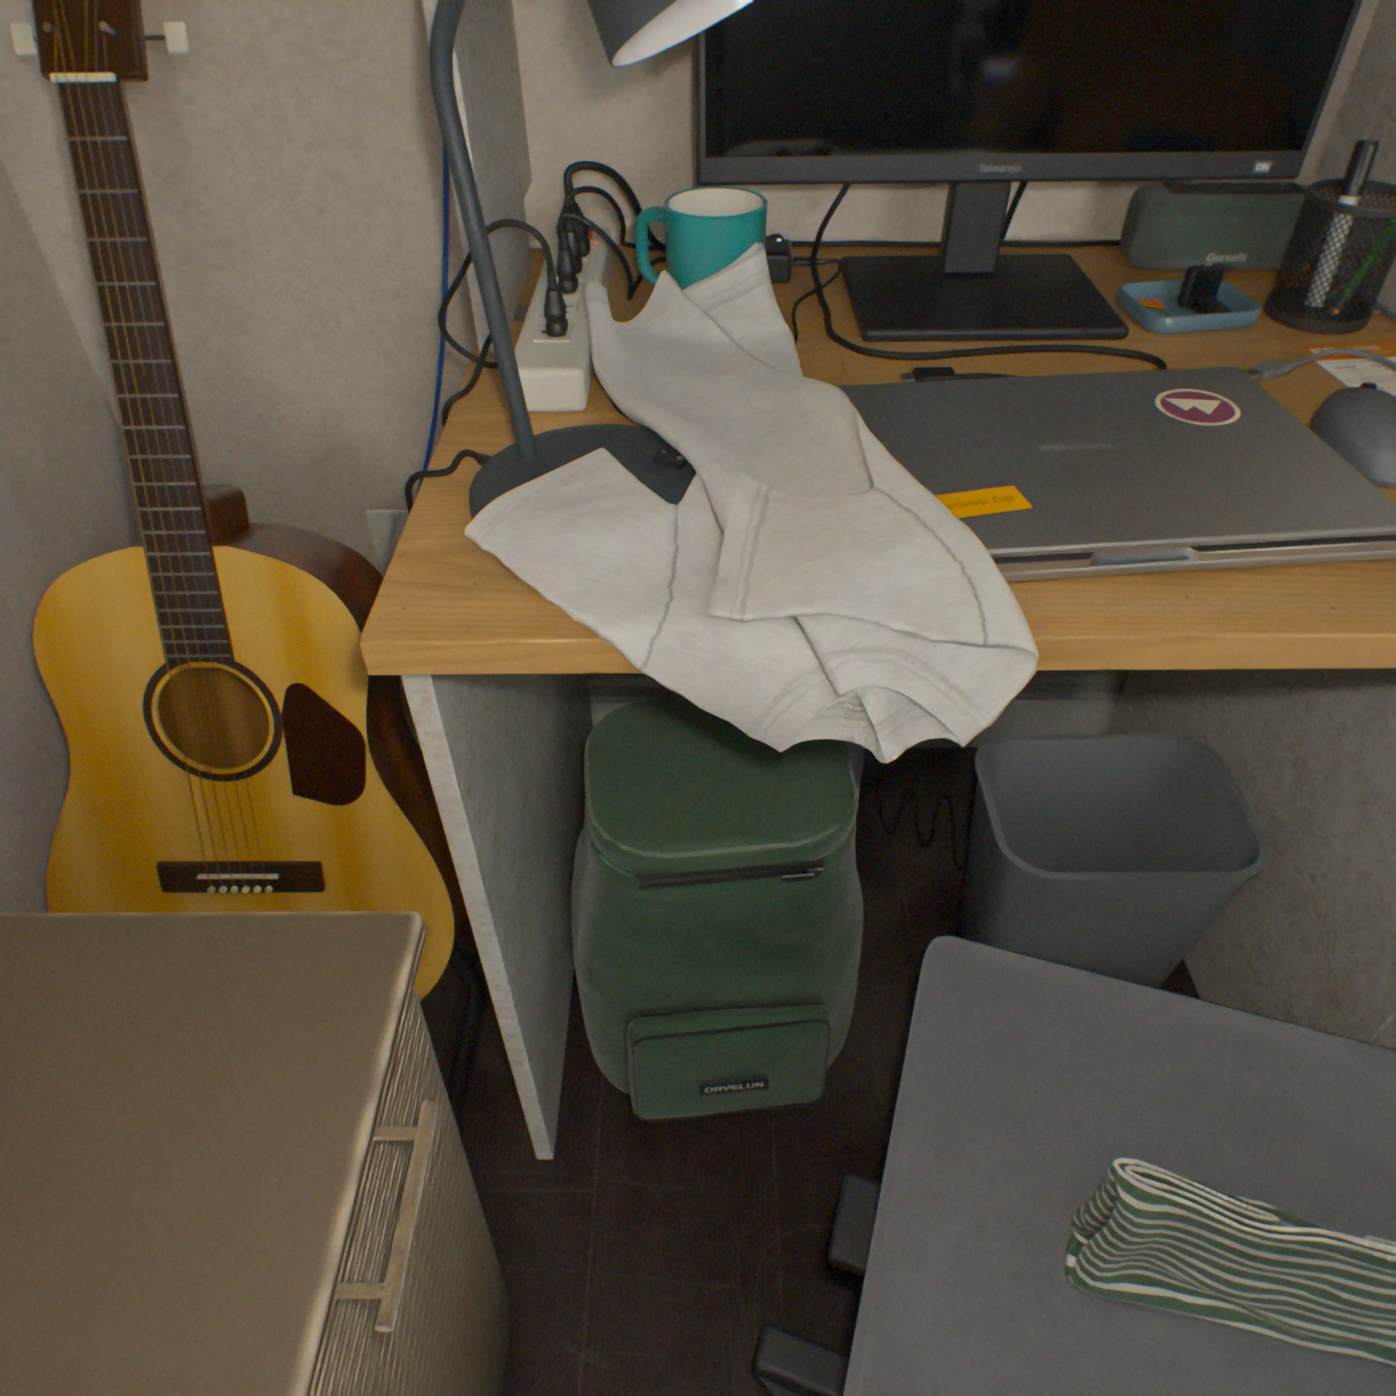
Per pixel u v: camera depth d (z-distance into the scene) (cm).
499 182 80.8
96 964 55.2
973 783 145.5
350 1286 44.0
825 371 78.2
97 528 112.6
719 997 96.3
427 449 109.0
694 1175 104.7
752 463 63.5
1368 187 81.3
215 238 102.6
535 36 90.6
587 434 66.5
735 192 80.2
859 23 73.4
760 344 78.9
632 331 81.2
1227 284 86.8
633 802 85.6
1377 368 77.5
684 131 95.8
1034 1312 55.1
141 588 84.2
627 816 84.4
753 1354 92.7
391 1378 55.8
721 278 76.6
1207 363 78.5
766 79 75.9
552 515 58.2
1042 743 111.5
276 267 104.5
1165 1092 64.3
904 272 90.7
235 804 91.3
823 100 76.8
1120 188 99.2
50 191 99.6
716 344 78.5
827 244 99.2
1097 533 56.2
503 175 82.5
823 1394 80.9
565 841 116.2
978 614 52.1
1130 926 104.3
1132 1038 67.4
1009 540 55.8
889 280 89.3
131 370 77.4
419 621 55.1
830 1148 106.6
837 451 62.4
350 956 55.4
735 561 56.0
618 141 96.4
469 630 54.4
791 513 57.7
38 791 102.3
